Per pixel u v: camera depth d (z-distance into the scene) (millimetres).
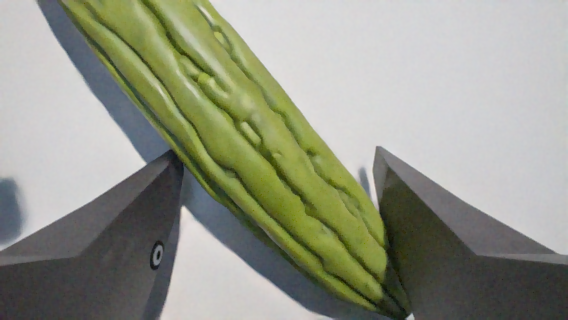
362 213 112
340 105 135
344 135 136
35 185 135
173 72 95
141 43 95
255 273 141
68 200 136
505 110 137
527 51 135
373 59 134
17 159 133
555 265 55
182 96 95
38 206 135
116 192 95
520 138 139
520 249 75
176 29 95
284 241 107
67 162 134
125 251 90
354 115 136
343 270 109
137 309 99
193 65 97
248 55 103
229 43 101
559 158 140
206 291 141
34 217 136
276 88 105
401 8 132
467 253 76
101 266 81
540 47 135
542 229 142
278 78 133
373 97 135
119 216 86
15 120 132
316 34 132
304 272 118
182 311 141
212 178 103
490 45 135
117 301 88
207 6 102
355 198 111
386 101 136
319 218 104
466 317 79
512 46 135
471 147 138
